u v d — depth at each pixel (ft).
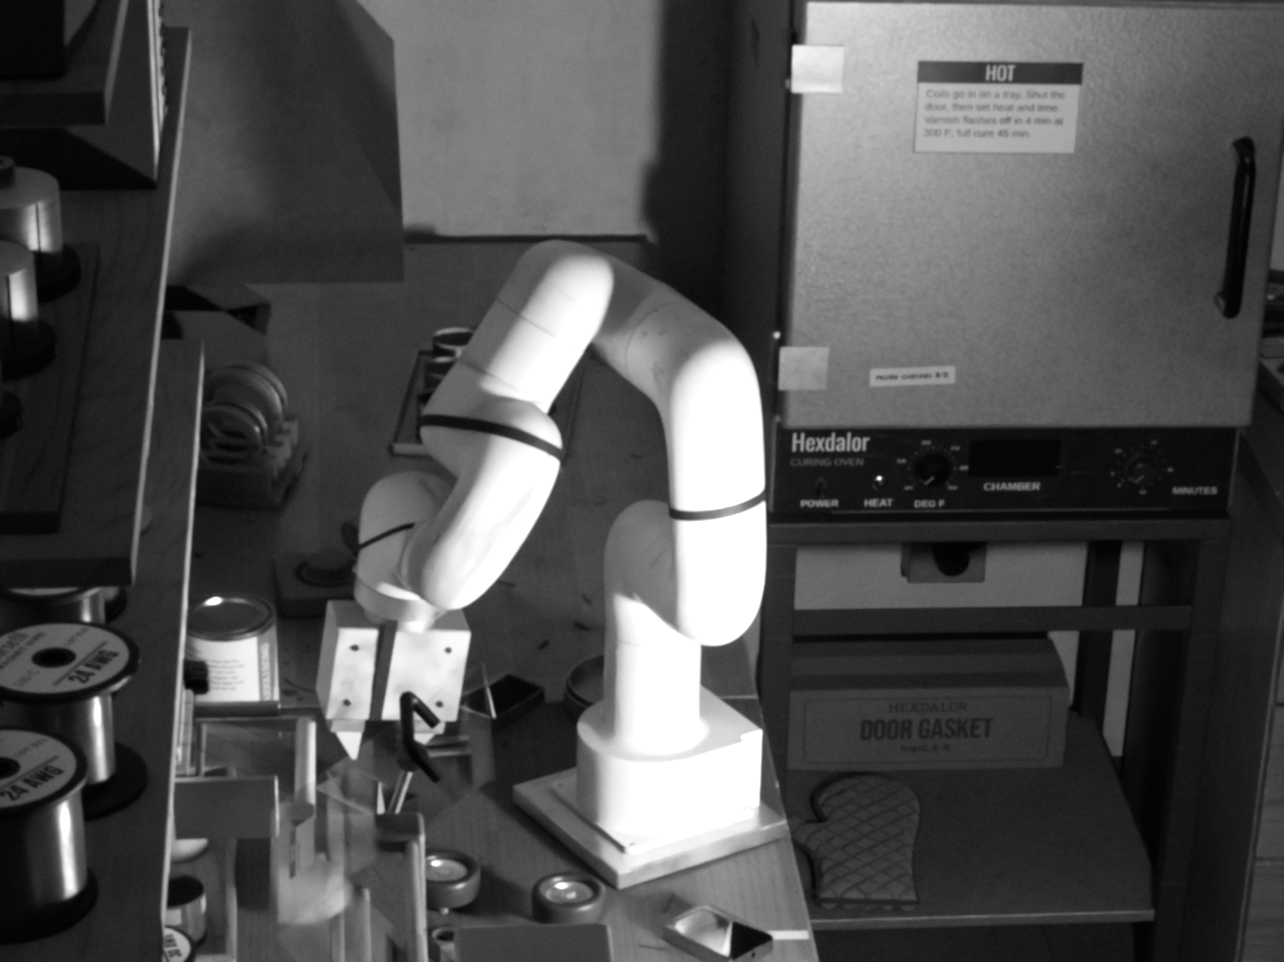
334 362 12.399
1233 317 11.750
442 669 9.051
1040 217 11.626
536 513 8.734
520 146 13.381
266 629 9.984
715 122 13.434
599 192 13.531
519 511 8.675
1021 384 11.963
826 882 13.439
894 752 14.320
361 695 9.025
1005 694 14.237
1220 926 13.494
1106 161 11.544
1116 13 11.257
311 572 10.769
